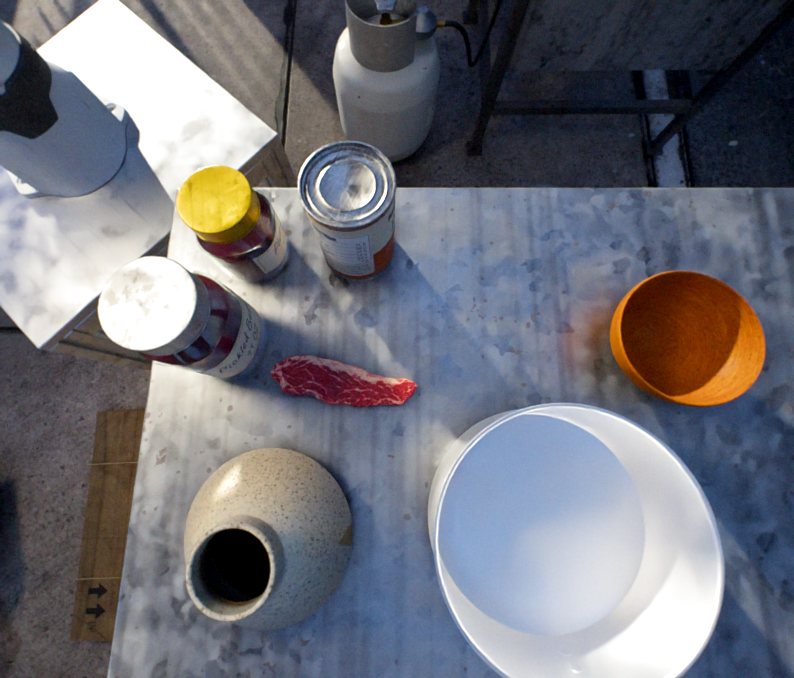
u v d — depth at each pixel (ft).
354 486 1.149
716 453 1.134
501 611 1.052
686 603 0.895
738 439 1.140
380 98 3.243
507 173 4.180
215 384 1.225
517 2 2.708
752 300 1.222
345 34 3.281
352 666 1.055
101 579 3.384
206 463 1.176
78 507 3.626
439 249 1.292
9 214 1.693
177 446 1.190
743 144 4.156
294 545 0.902
